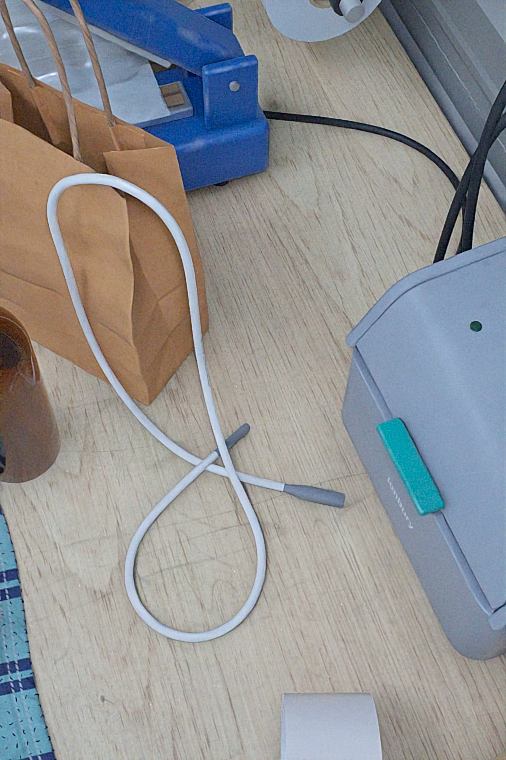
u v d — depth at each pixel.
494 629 0.501
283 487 0.638
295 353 0.700
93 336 0.635
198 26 0.677
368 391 0.578
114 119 0.531
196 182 0.756
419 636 0.596
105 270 0.572
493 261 0.552
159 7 0.650
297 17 0.766
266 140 0.744
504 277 0.546
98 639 0.594
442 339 0.533
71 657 0.589
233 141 0.731
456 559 0.523
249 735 0.566
